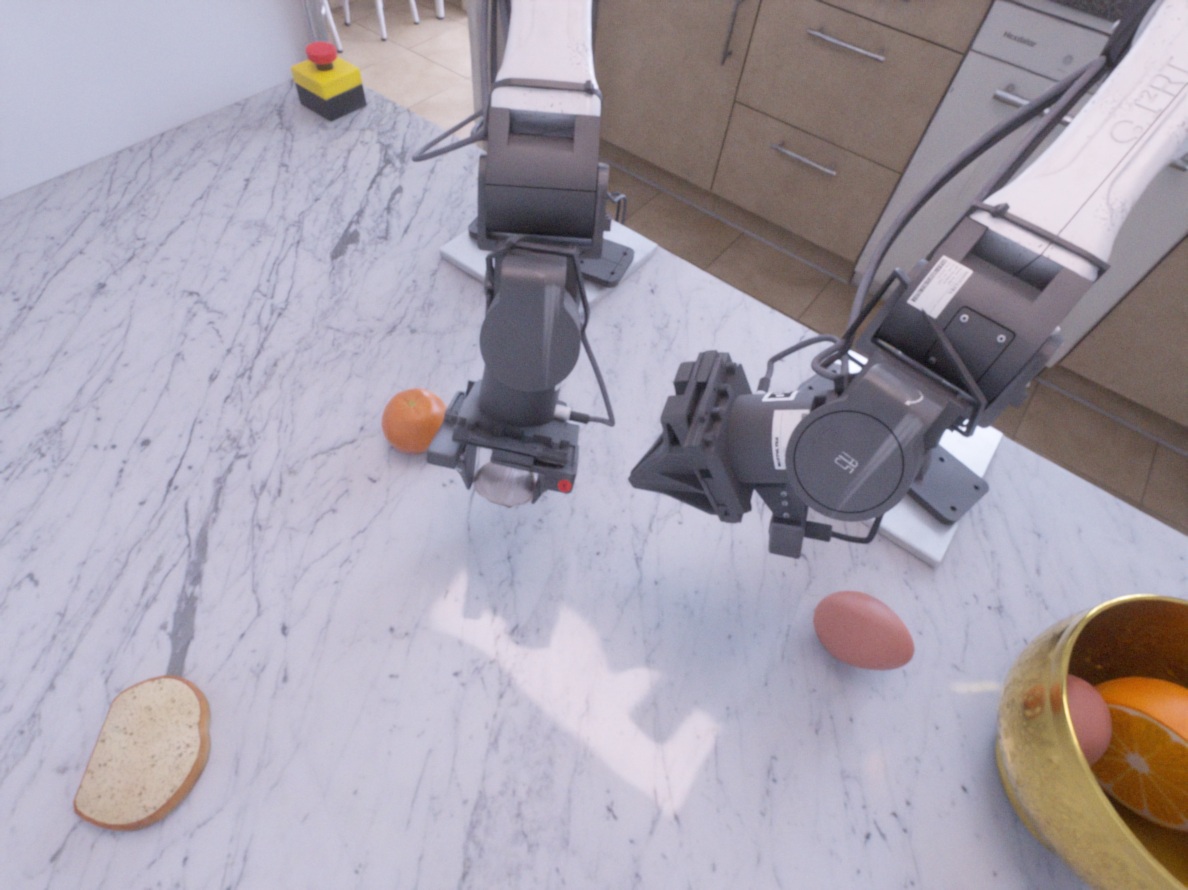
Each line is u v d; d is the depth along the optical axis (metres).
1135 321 1.589
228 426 0.629
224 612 0.528
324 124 0.931
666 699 0.517
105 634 0.511
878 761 0.504
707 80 1.860
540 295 0.350
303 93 0.931
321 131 0.921
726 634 0.552
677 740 0.501
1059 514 0.649
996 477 0.669
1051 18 1.321
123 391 0.643
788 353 0.445
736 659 0.540
